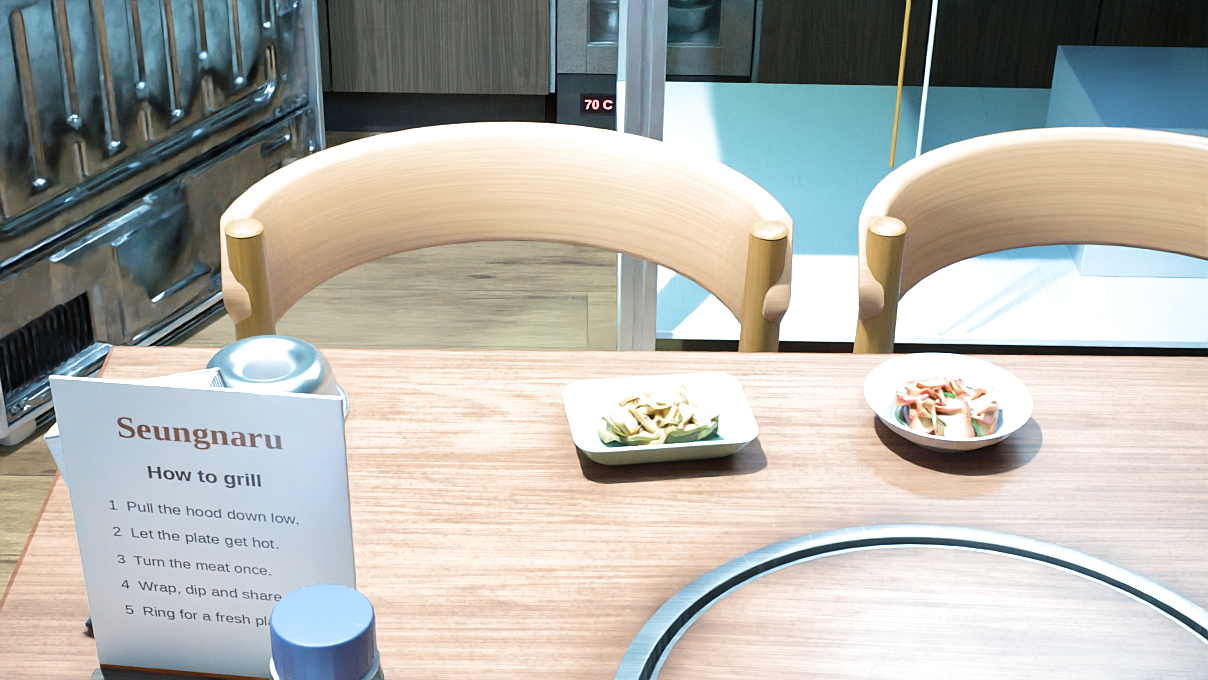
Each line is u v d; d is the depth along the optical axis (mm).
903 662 1083
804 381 1352
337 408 916
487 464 1250
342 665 890
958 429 1265
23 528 2426
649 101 2228
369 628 897
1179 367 1380
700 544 1177
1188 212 1653
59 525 1181
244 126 2836
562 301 2986
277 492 949
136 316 2707
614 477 1240
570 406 1271
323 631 891
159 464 947
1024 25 3378
